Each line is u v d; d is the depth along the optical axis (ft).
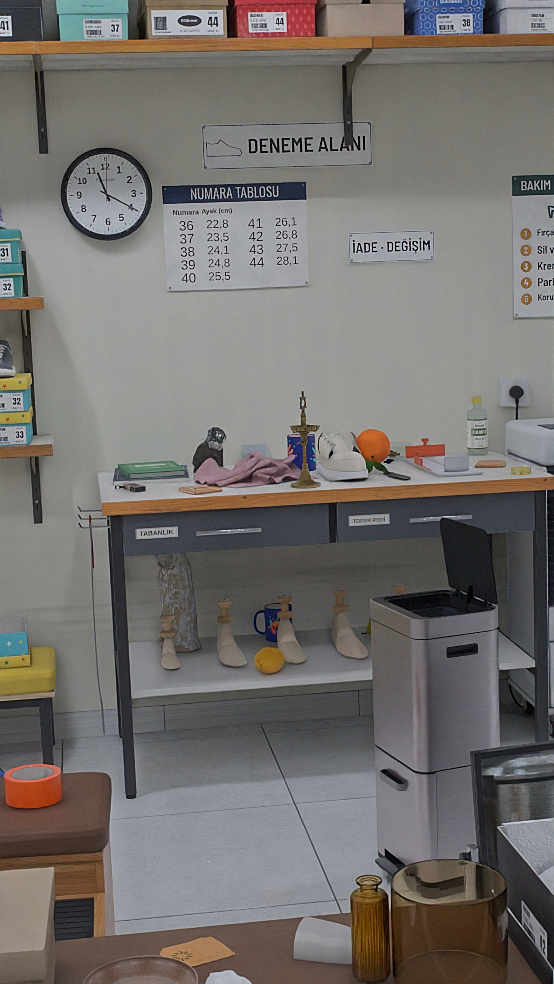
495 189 14.224
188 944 6.595
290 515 12.489
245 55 12.995
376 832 11.690
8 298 12.862
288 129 13.845
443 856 10.352
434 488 12.525
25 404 13.042
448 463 12.954
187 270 13.900
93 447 14.031
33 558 14.101
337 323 14.192
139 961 6.314
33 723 14.297
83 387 13.936
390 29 12.698
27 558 14.093
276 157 13.867
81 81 13.536
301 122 13.853
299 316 14.131
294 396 14.235
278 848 11.442
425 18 12.789
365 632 14.297
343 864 11.085
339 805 12.310
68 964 6.452
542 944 6.118
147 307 13.914
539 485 12.653
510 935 6.526
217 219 13.872
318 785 12.809
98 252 13.777
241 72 13.727
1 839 8.471
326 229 14.048
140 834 11.835
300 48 12.551
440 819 10.305
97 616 14.269
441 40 12.710
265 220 13.936
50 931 6.015
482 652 10.262
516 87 14.111
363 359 14.279
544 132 14.212
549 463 13.302
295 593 14.517
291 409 14.249
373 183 14.049
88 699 14.374
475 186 14.192
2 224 12.871
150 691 12.596
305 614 14.562
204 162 13.779
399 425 14.423
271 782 12.928
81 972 6.373
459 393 14.462
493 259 14.319
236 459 14.242
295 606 14.536
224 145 13.783
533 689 13.865
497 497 12.725
